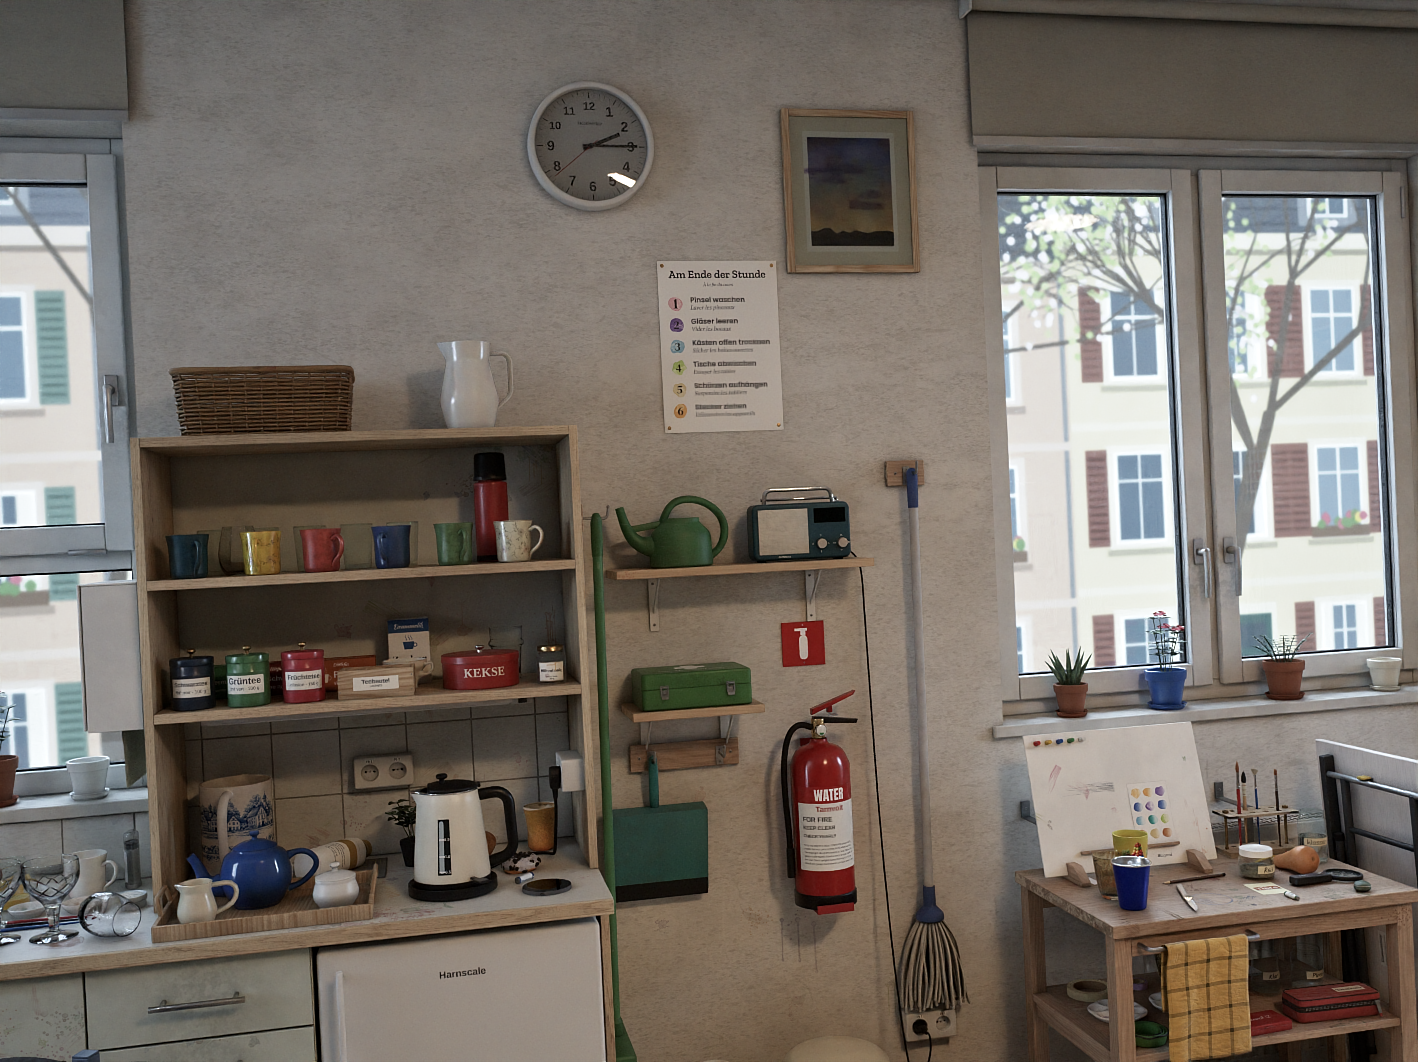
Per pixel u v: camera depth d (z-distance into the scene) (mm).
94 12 2934
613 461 3201
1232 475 3691
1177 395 3673
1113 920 2847
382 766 3037
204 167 3001
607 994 2705
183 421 2762
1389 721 3664
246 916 2594
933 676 3377
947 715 3385
